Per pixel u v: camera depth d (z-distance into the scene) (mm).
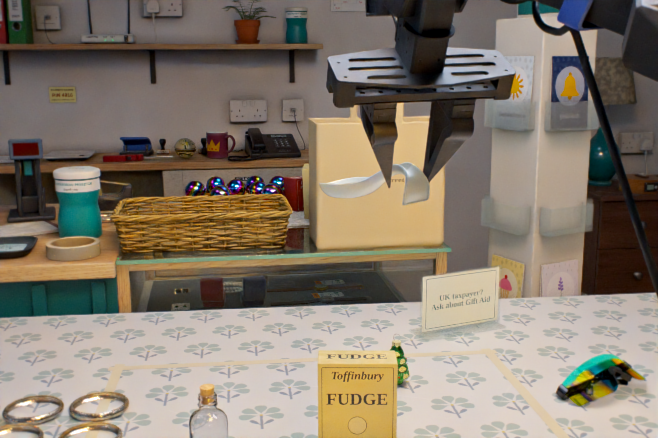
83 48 2940
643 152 3523
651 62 342
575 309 1393
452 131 665
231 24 3193
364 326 1310
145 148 3139
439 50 634
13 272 1399
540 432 939
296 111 3268
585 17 424
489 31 3350
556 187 1720
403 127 1483
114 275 1426
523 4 1772
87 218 1580
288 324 1321
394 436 872
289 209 1518
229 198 1662
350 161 1481
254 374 1114
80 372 1123
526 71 1678
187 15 3162
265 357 1176
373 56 661
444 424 960
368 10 719
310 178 1578
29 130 3162
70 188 1558
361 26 3269
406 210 1515
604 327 1301
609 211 3151
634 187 3172
